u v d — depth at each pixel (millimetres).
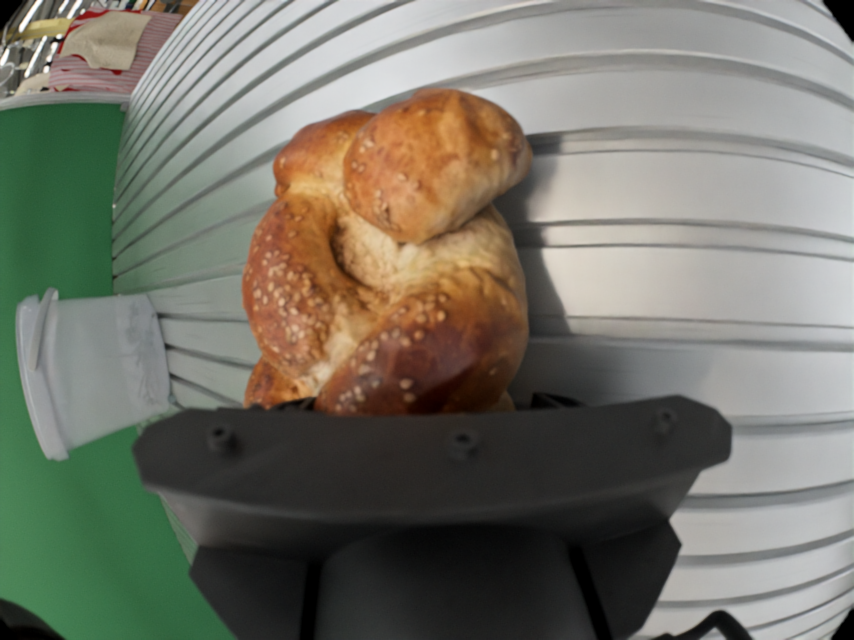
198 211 274
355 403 97
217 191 253
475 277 103
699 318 107
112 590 410
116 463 518
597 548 64
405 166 92
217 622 643
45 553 282
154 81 367
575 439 54
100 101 408
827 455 70
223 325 268
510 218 140
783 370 87
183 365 334
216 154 251
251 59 228
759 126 76
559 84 118
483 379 97
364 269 124
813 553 63
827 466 69
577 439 54
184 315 340
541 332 153
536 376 145
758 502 96
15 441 300
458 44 136
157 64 367
